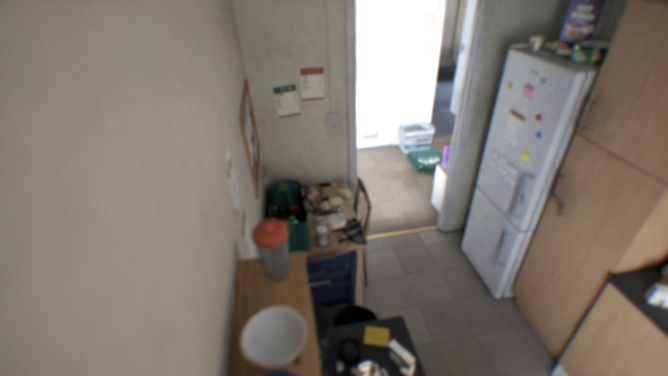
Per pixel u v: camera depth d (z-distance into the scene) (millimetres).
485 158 2428
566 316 1958
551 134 1794
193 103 804
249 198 1576
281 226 931
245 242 1291
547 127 1815
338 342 1385
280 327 860
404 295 2652
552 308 2063
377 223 3364
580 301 1843
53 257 286
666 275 1563
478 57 2319
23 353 244
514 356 2223
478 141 2727
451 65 7558
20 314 246
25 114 276
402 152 4513
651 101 1357
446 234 3192
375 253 3033
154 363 440
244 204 1398
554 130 1770
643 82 1377
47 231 283
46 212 285
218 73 1193
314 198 2312
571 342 1898
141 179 473
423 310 2535
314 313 1109
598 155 1621
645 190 1425
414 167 4154
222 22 1453
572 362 1910
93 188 357
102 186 374
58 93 321
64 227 305
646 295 1481
